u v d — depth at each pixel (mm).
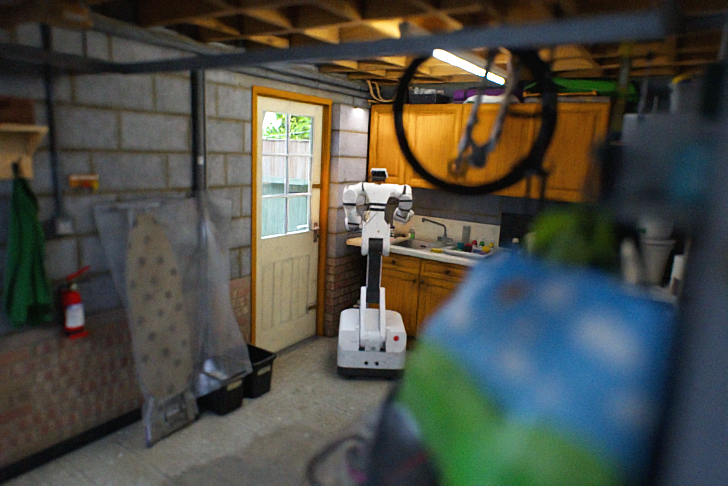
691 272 1919
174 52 2872
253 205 3561
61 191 2445
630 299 582
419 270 4089
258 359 3542
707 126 740
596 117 3454
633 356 567
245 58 1927
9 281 2238
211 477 2549
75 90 2451
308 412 3218
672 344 555
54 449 2622
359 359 3652
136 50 2681
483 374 677
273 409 3233
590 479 571
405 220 4071
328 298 4449
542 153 1791
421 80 4365
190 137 3047
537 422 595
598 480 571
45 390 2540
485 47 1397
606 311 602
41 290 2304
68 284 2487
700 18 1119
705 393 397
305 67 3866
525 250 912
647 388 564
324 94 4058
